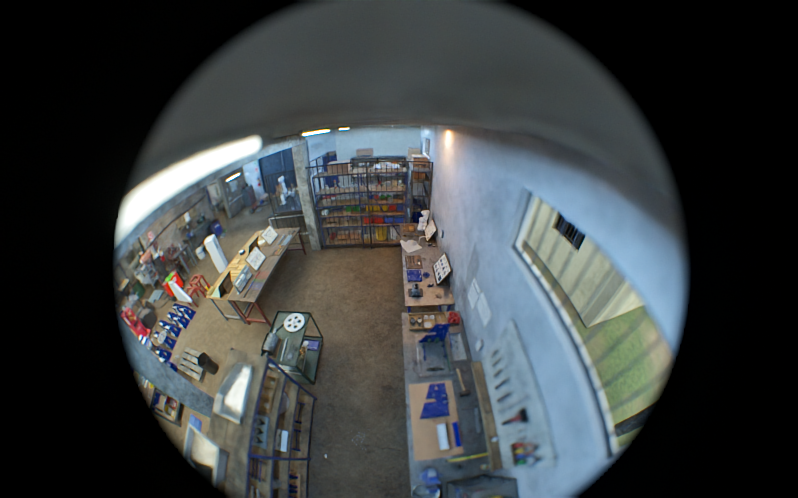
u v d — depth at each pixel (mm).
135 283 2738
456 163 2455
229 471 507
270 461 911
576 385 600
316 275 4333
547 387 812
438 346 2152
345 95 268
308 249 5121
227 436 752
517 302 1262
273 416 1280
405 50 90
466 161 2089
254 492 556
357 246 5228
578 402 547
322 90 202
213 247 3842
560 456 484
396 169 3933
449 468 1118
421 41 73
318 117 634
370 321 3454
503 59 77
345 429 2018
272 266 3336
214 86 57
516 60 71
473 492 692
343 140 5453
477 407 1572
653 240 279
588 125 150
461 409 1584
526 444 758
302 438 1724
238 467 578
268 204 8137
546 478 473
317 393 2383
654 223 265
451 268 2981
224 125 208
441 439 1343
